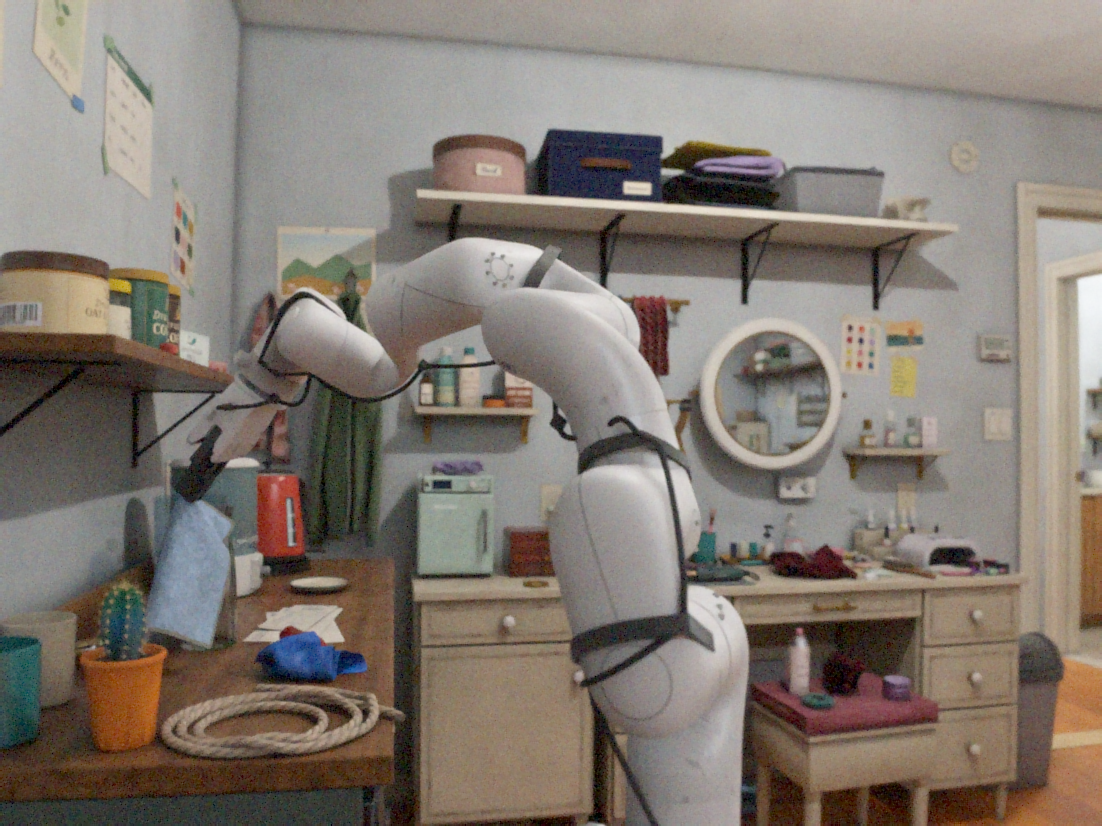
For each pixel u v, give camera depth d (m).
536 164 2.752
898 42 2.663
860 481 2.943
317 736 0.828
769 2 2.433
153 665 0.820
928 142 3.020
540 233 2.750
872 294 2.965
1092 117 3.157
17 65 1.068
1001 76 2.893
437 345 2.682
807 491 2.868
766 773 2.359
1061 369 4.452
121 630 0.814
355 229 2.639
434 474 2.493
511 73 2.742
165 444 1.836
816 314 2.924
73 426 1.298
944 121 3.034
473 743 2.227
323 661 1.056
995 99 3.077
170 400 1.873
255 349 1.047
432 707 2.209
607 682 0.604
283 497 1.862
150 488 1.724
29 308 0.880
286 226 2.603
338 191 2.634
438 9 2.498
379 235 2.655
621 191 2.516
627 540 0.601
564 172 2.491
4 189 1.045
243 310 2.575
